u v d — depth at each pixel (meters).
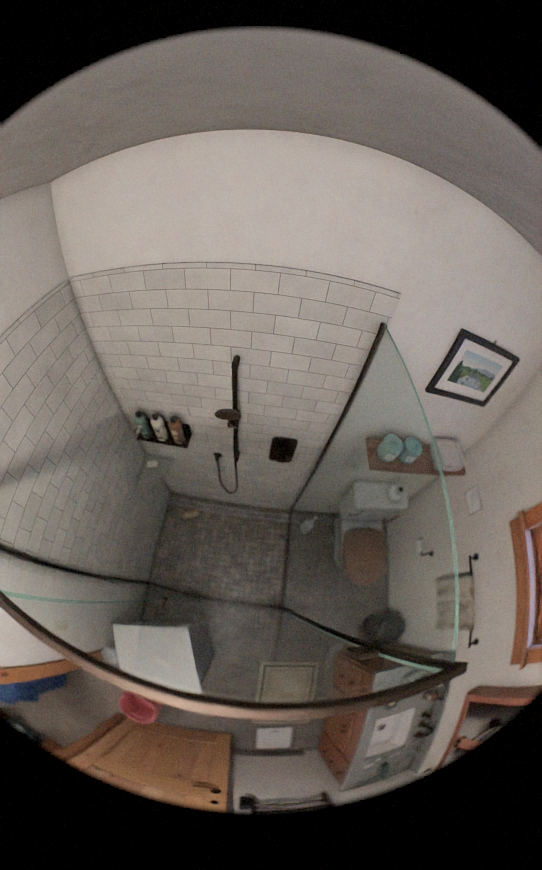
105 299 0.748
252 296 0.728
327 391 1.018
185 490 2.188
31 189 0.271
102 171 0.363
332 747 0.522
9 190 0.174
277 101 0.148
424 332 0.725
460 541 1.113
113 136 0.200
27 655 0.314
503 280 0.454
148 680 0.166
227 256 0.635
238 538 2.070
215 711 0.138
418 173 0.317
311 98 0.124
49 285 0.578
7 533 0.465
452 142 0.100
